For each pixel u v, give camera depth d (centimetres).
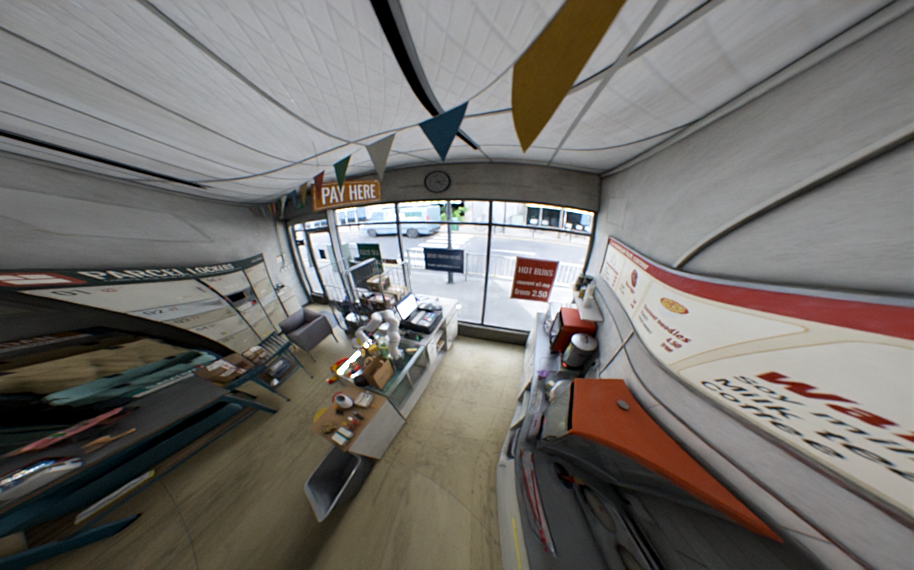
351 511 118.4
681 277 65.0
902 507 43.5
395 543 110.0
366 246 320.8
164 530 131.6
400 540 110.4
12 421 171.4
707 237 61.3
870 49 60.3
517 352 306.4
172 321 190.6
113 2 48.4
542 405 134.8
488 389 242.6
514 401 219.5
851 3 57.8
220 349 247.6
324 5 38.7
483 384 251.3
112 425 128.1
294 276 397.2
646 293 86.4
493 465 134.2
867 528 46.6
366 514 116.9
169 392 145.1
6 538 148.3
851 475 45.2
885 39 59.7
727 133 71.8
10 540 147.2
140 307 179.4
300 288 420.2
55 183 180.7
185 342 224.2
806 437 46.9
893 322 42.6
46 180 179.5
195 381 150.8
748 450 52.8
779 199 54.5
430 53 42.0
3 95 93.7
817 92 62.0
